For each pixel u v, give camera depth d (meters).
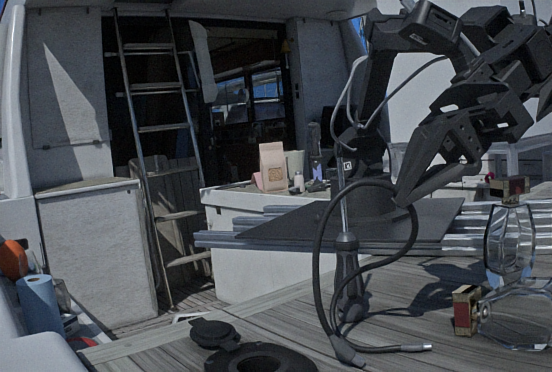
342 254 0.523
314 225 0.916
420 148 0.410
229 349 0.471
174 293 3.169
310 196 2.258
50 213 2.347
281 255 2.401
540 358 0.364
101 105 2.975
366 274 0.701
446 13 0.381
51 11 2.726
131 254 2.643
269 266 2.498
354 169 0.935
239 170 5.060
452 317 0.503
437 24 0.380
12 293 1.758
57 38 2.760
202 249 3.529
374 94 0.833
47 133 2.755
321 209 1.030
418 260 0.736
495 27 0.456
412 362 0.416
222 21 3.678
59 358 0.387
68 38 2.807
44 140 2.744
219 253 2.898
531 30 0.393
